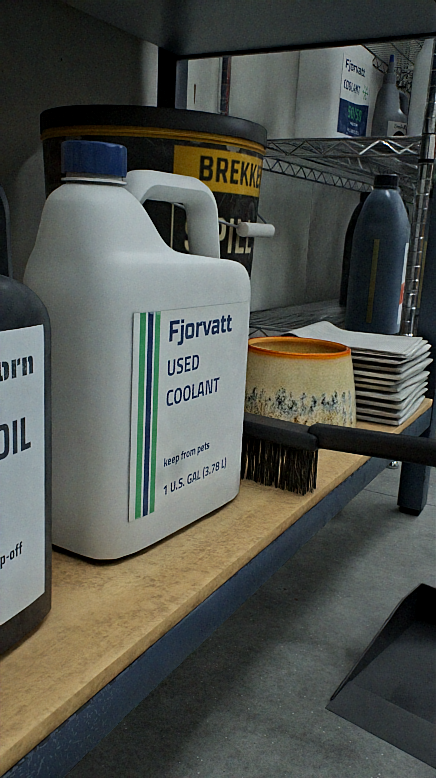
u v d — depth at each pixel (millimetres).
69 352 472
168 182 528
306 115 1465
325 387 784
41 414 385
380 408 924
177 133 791
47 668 380
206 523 576
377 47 2300
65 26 1070
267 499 635
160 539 528
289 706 662
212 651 740
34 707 350
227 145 826
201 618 478
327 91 1432
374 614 830
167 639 440
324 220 2126
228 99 1406
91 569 490
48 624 421
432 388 1077
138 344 470
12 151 1013
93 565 496
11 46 985
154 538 522
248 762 591
